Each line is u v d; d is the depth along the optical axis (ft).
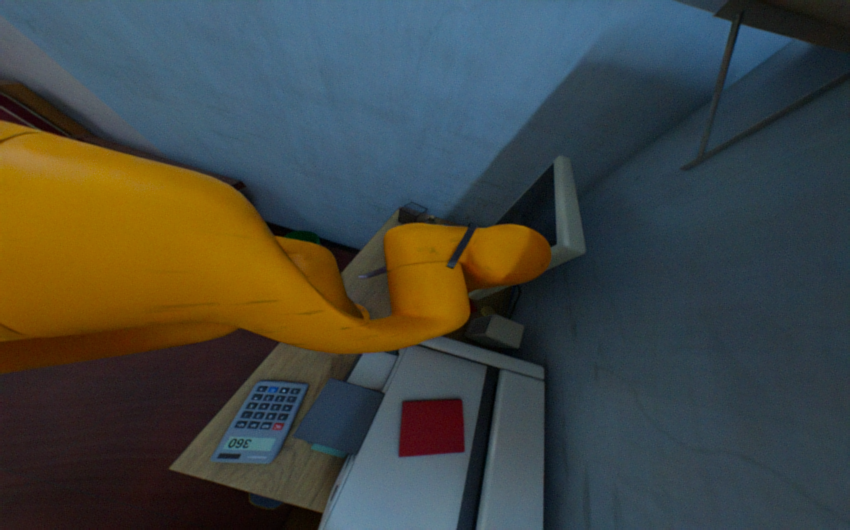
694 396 0.639
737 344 0.613
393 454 0.827
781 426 0.490
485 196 2.156
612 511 0.678
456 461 0.851
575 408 0.954
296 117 1.905
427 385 0.998
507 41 1.119
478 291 1.446
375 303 1.731
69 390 2.606
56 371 2.685
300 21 1.276
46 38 1.859
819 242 0.570
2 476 2.149
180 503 2.255
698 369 0.660
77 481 2.216
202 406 2.746
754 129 0.841
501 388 0.995
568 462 0.869
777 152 0.749
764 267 0.640
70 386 2.628
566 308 1.321
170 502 2.247
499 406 0.946
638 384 0.783
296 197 3.203
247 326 0.254
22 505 2.072
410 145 1.850
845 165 0.595
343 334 0.280
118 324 0.190
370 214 3.074
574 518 0.758
